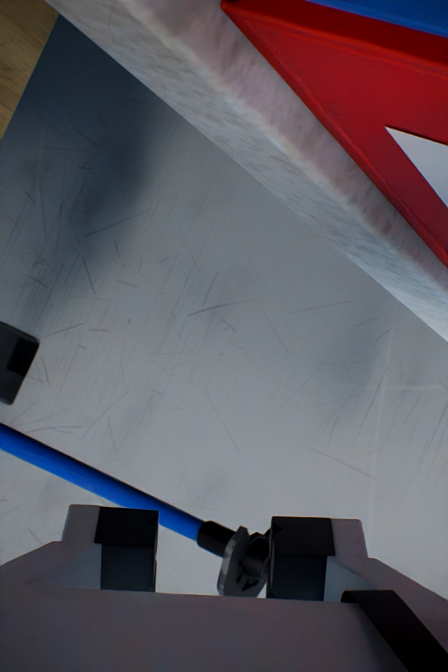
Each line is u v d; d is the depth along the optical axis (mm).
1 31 797
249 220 1161
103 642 188
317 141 233
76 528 239
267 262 1145
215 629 192
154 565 239
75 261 1217
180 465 1132
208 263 1166
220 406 1131
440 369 1067
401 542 1047
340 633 193
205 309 1157
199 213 1181
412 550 1042
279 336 1125
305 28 192
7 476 1192
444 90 190
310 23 192
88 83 1257
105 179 1226
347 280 1114
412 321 1085
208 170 1187
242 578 837
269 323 1132
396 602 200
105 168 1228
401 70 190
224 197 1175
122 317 1186
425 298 305
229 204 1172
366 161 241
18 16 804
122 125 1232
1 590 199
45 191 1247
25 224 1247
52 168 1250
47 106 1269
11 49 808
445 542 1034
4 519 1184
